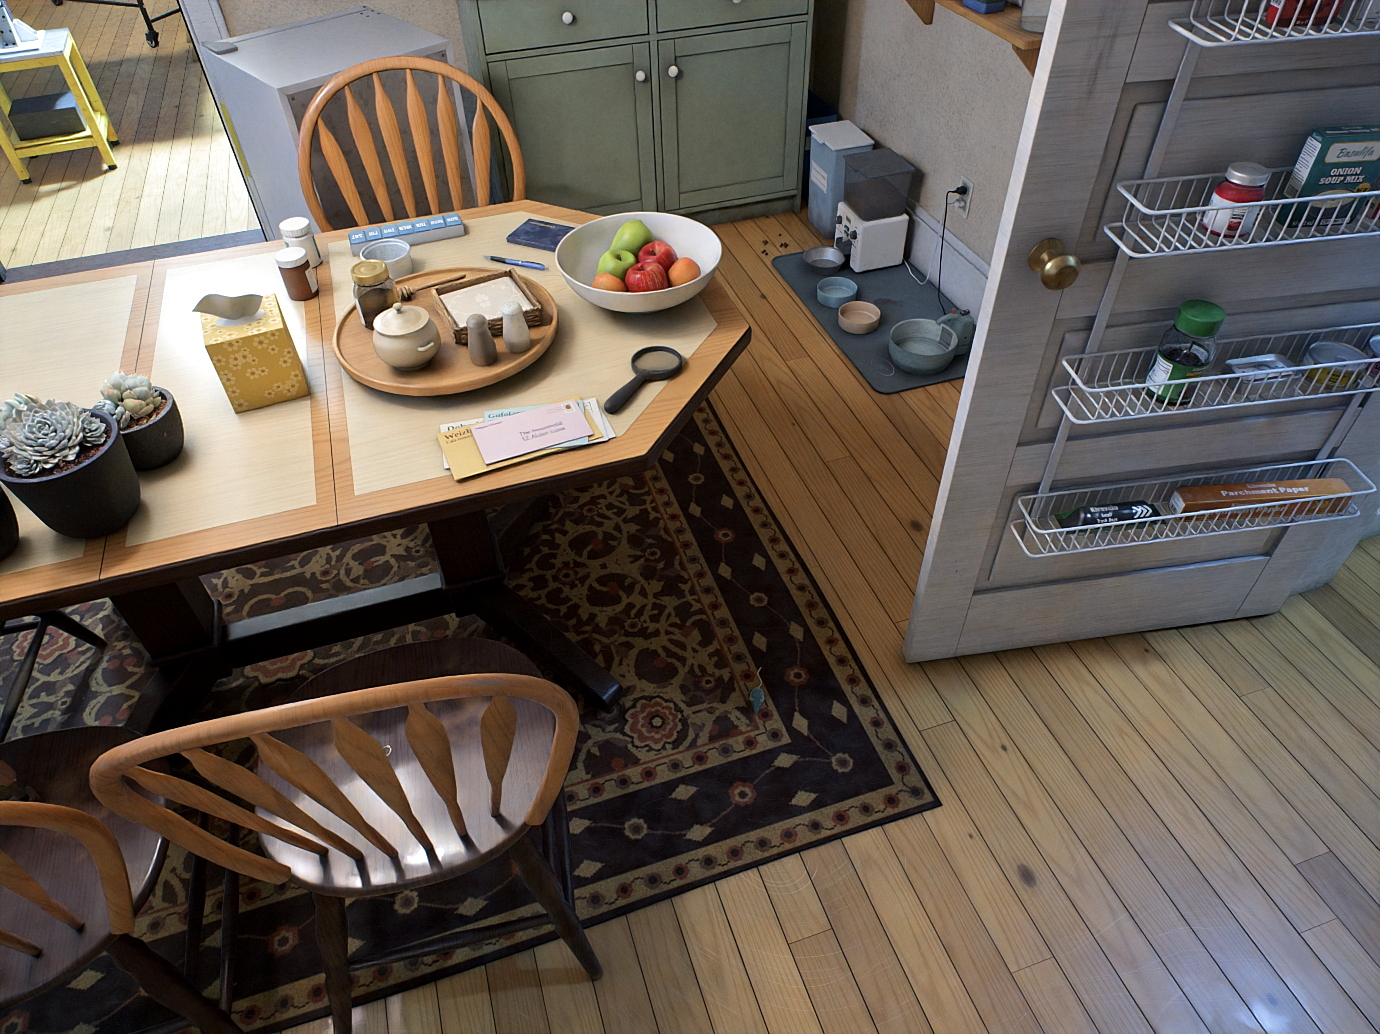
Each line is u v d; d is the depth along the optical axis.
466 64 3.190
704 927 1.589
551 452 1.346
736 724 1.874
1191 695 1.908
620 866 1.664
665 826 1.718
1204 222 1.256
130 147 4.074
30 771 1.334
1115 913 1.592
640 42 2.901
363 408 1.435
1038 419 1.537
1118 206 1.275
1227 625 2.038
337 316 1.630
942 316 2.709
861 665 1.973
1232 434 1.622
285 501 1.285
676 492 2.378
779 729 1.863
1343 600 2.082
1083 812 1.727
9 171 3.916
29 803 0.912
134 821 1.018
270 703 1.933
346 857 1.235
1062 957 1.542
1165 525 1.778
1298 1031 1.455
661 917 1.603
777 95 3.160
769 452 2.493
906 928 1.581
